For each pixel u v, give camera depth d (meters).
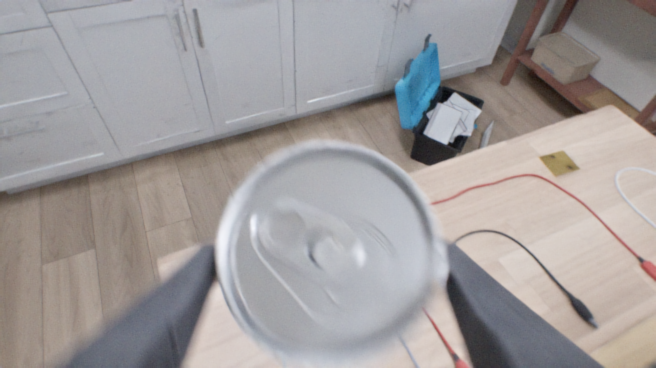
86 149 1.536
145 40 1.330
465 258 0.097
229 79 1.580
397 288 0.096
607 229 0.580
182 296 0.082
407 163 1.863
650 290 0.522
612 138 0.705
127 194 1.662
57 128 1.424
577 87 1.979
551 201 0.607
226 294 0.092
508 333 0.071
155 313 0.075
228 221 0.097
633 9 1.807
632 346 0.462
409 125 1.726
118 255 1.486
